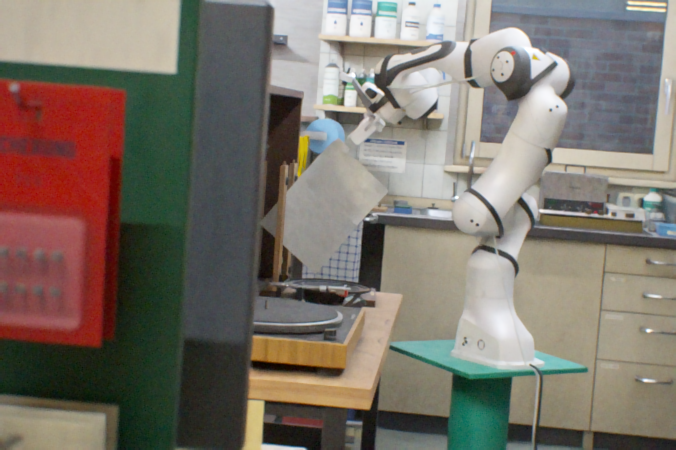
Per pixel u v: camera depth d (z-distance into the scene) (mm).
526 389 4864
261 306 2428
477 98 5474
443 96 5369
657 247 4779
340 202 3208
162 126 595
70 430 543
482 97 5472
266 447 1125
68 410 584
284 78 5434
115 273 560
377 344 2590
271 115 3336
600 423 4846
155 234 599
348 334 2320
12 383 611
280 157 3342
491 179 2716
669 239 4743
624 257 4789
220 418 773
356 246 4783
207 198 763
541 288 4828
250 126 757
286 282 2861
